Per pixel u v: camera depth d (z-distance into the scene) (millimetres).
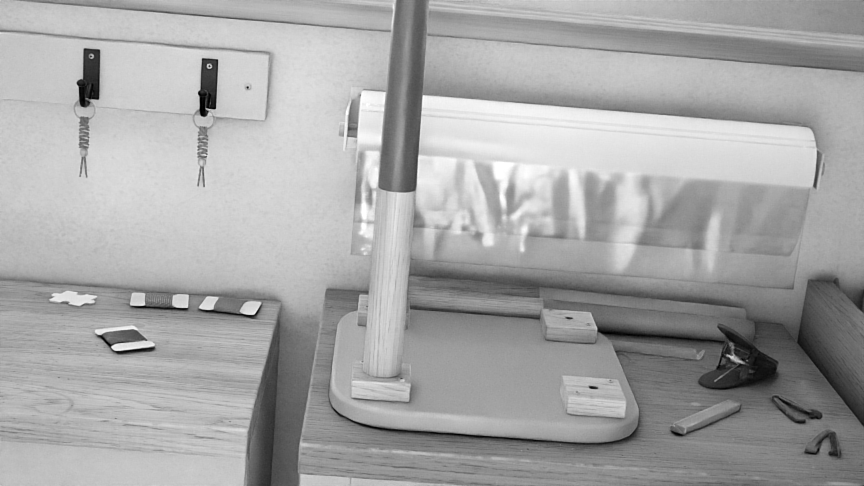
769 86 1581
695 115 1589
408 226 1230
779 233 1509
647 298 1598
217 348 1462
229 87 1554
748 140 1490
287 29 1555
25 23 1549
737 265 1519
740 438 1300
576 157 1480
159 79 1551
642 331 1550
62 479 1299
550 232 1505
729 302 1655
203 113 1515
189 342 1472
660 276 1521
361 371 1276
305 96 1577
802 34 1630
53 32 1552
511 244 1509
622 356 1487
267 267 1634
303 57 1564
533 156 1479
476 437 1250
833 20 4302
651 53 1554
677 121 1500
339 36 1558
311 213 1616
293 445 1700
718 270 1520
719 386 1416
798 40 1567
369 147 1474
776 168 1487
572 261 1515
